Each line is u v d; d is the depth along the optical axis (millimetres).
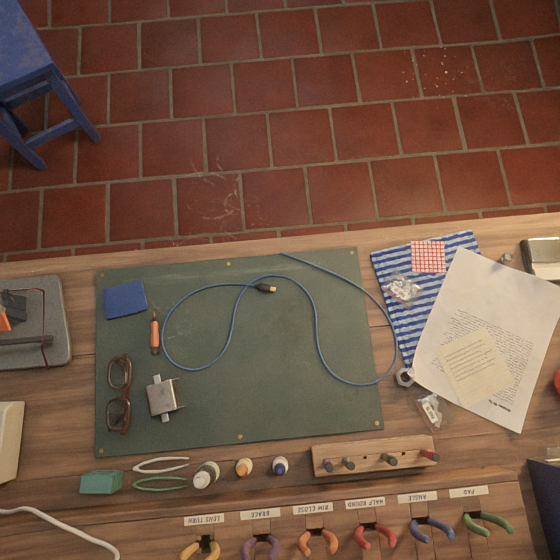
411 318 796
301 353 781
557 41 1910
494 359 776
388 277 815
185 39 1921
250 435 747
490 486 664
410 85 1858
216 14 1957
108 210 1722
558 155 1774
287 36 1923
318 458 710
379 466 707
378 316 802
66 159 1777
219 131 1806
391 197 1730
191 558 641
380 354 785
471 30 1929
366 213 1714
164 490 724
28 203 1729
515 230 843
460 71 1876
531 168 1760
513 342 784
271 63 1888
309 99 1842
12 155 1785
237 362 777
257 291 809
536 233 841
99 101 1844
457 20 1942
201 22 1944
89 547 645
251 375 772
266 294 808
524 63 1885
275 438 746
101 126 1816
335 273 813
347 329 791
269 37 1922
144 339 788
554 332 794
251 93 1851
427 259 821
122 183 1749
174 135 1802
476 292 806
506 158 1772
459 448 745
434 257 822
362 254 832
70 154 1782
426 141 1791
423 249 828
